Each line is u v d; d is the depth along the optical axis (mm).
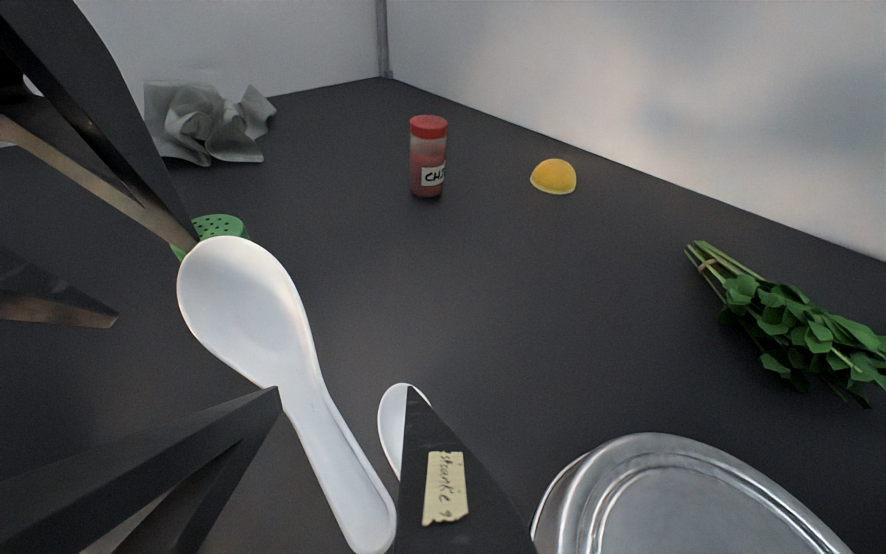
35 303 80
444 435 75
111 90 98
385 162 572
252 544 205
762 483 171
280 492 225
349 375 288
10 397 257
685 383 303
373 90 846
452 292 365
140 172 102
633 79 553
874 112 403
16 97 109
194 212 439
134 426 248
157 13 572
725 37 459
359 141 626
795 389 306
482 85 751
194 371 282
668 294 384
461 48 743
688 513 159
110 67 98
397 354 306
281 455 241
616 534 151
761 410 289
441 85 829
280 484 228
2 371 272
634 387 297
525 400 282
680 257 435
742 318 343
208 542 204
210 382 276
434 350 311
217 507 86
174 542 74
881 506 241
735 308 349
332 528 213
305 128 652
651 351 326
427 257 404
